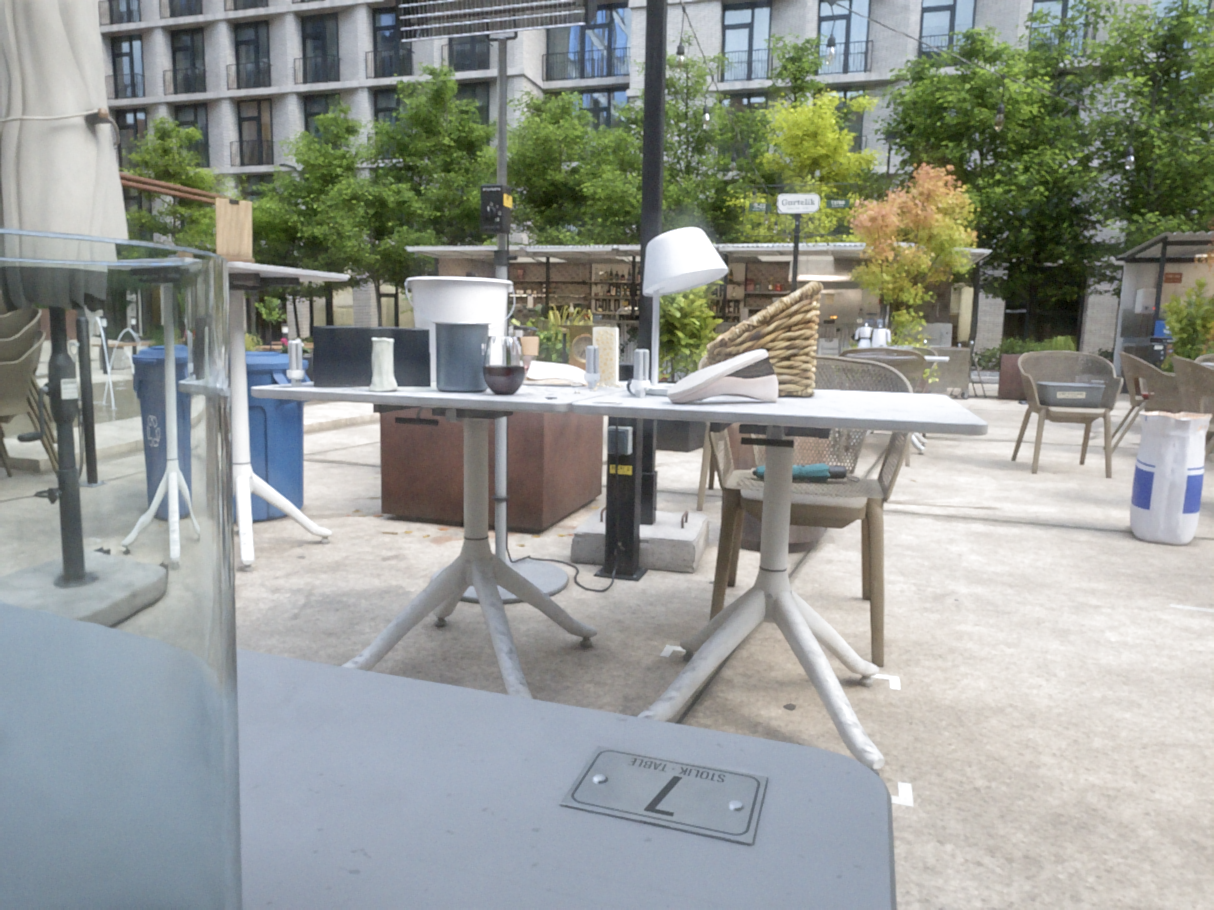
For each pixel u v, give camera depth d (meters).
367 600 2.639
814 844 0.223
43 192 2.178
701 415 1.504
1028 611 2.676
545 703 0.303
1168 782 1.649
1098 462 6.069
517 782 0.250
